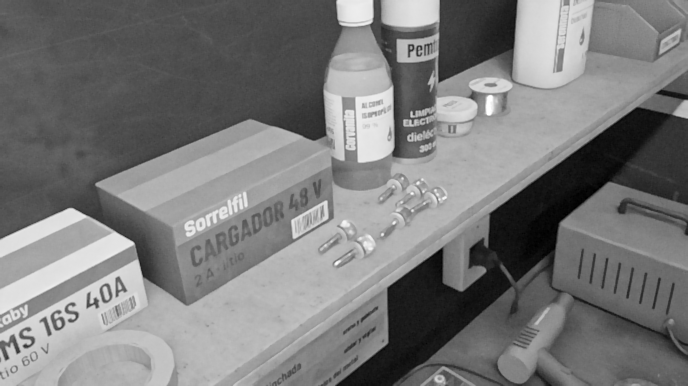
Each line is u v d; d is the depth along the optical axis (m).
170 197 0.535
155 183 0.557
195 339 0.500
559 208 1.467
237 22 0.692
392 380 1.154
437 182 0.694
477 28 1.020
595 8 1.009
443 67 0.985
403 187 0.672
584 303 1.294
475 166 0.722
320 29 0.781
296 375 0.910
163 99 0.655
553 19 0.859
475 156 0.743
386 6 0.664
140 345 0.472
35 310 0.460
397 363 1.149
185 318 0.521
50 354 0.479
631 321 1.243
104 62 0.599
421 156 0.729
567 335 1.218
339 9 0.616
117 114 0.624
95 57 0.591
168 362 0.456
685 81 1.303
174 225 0.499
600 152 1.483
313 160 0.593
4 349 0.450
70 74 0.580
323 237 0.613
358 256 0.579
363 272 0.563
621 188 1.359
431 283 1.152
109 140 0.626
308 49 0.776
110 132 0.624
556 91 0.901
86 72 0.590
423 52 0.675
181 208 0.519
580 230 1.235
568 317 1.261
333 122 0.653
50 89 0.571
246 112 0.737
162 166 0.585
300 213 0.601
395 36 0.669
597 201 1.319
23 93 0.555
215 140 0.628
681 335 1.172
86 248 0.504
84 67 0.587
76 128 0.598
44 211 0.600
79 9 0.568
